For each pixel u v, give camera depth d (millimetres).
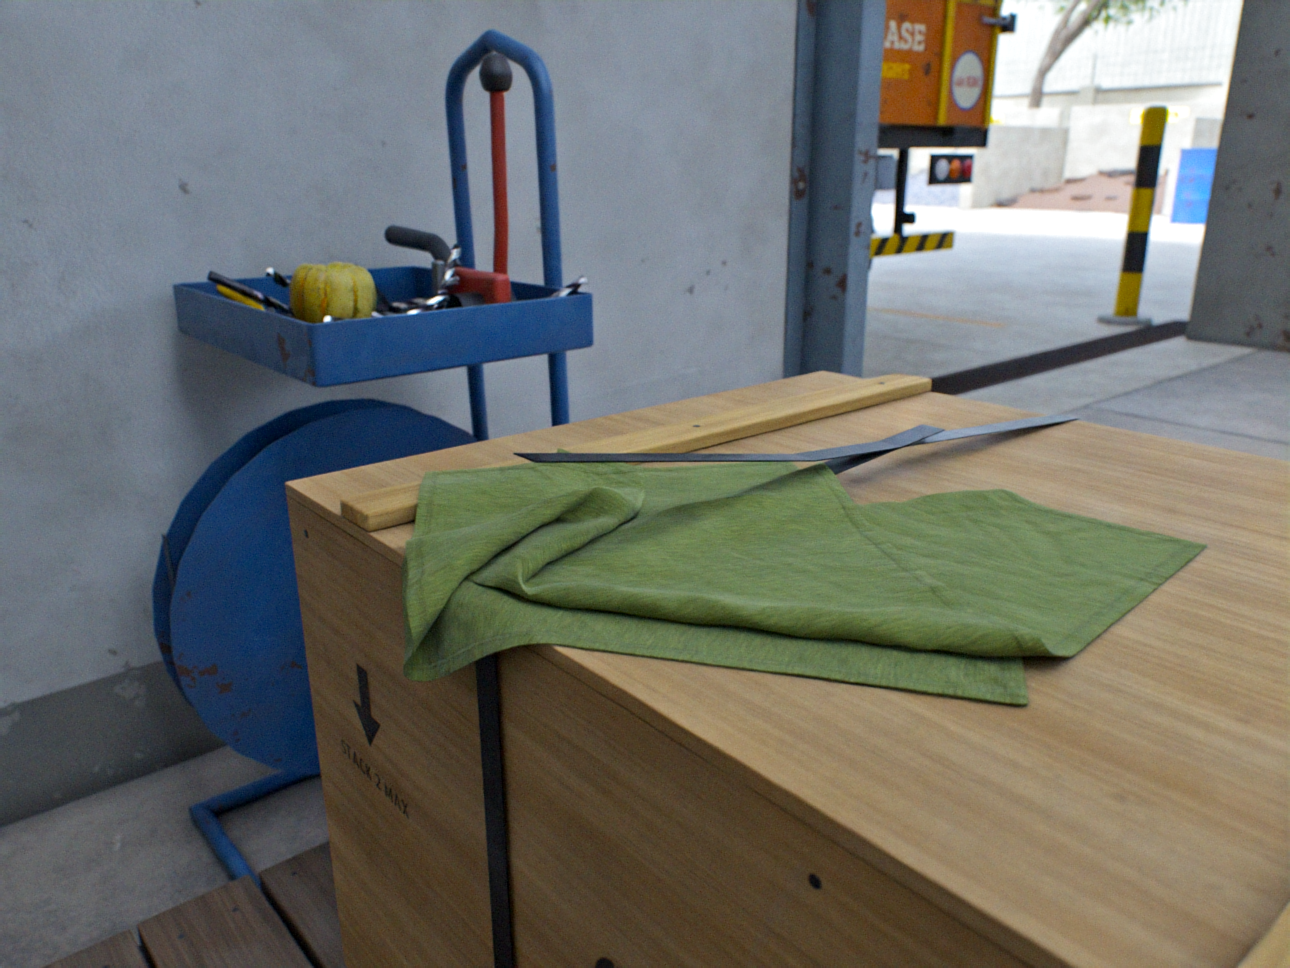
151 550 1296
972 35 4190
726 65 1731
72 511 1224
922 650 434
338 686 674
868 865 319
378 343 940
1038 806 332
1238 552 543
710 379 1885
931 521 585
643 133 1650
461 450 743
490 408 1582
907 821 325
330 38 1290
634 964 445
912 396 903
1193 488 648
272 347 977
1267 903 289
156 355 1244
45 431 1185
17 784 1256
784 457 601
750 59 1763
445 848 587
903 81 3972
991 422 813
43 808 1283
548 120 1115
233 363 1307
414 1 1350
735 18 1719
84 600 1257
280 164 1286
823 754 361
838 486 610
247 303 1138
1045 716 385
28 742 1253
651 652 434
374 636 605
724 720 384
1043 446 745
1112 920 282
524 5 1456
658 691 405
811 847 338
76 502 1224
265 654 1127
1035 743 368
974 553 538
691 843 392
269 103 1260
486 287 1114
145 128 1178
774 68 1805
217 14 1199
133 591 1293
